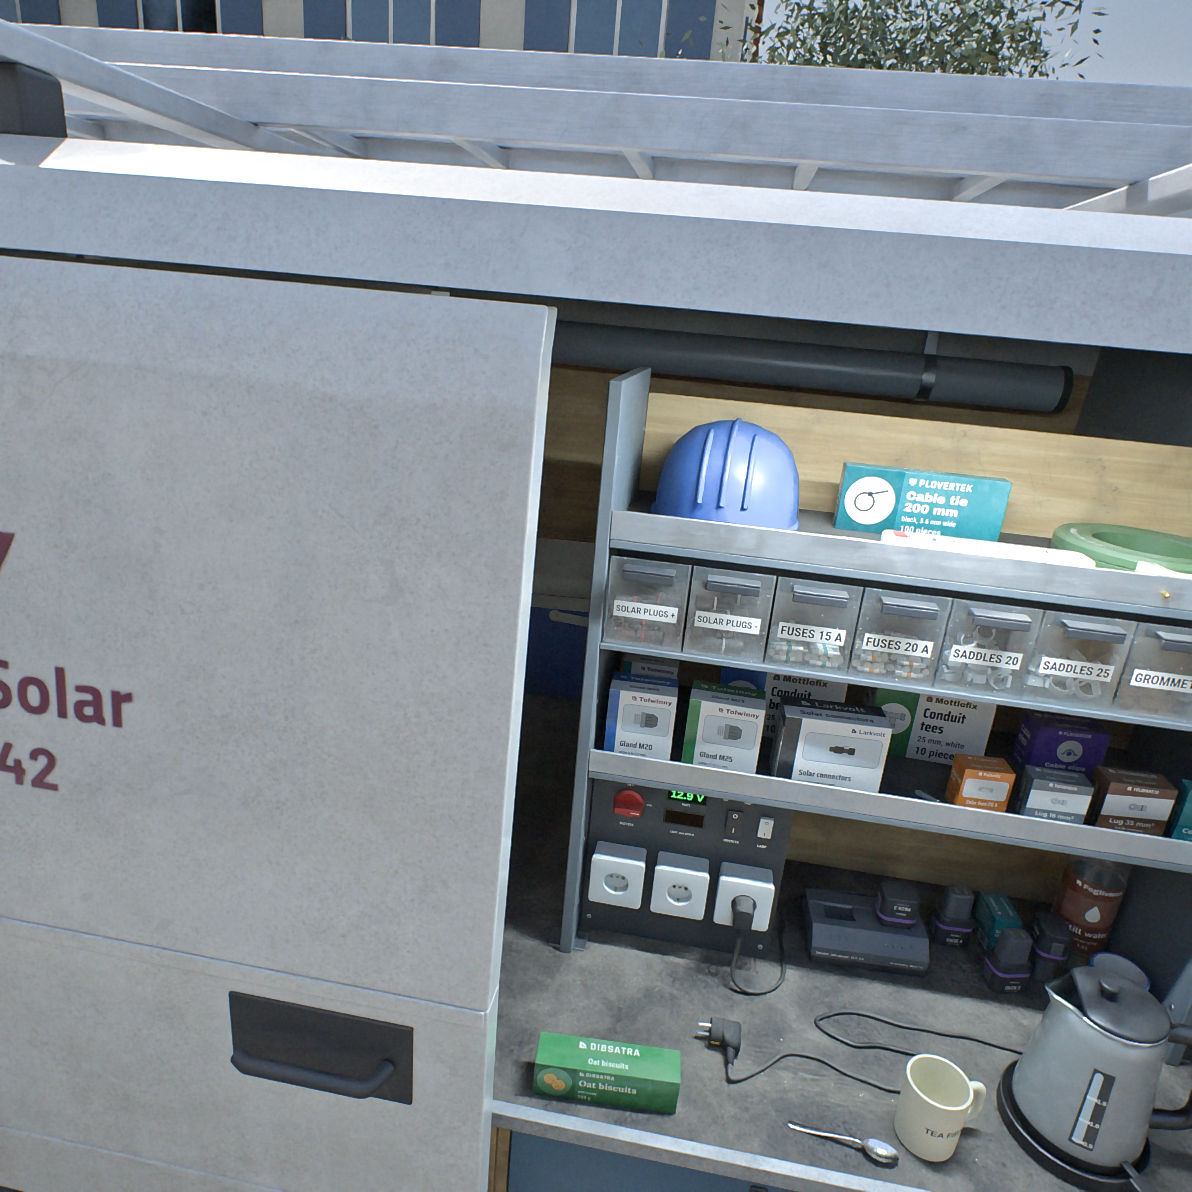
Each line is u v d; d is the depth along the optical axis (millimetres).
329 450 733
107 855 867
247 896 853
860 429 1327
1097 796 1165
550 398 2484
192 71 1207
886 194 1469
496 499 721
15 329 751
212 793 831
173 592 787
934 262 654
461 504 727
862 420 1322
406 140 1538
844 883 1546
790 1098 1104
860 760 1173
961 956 1389
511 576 735
